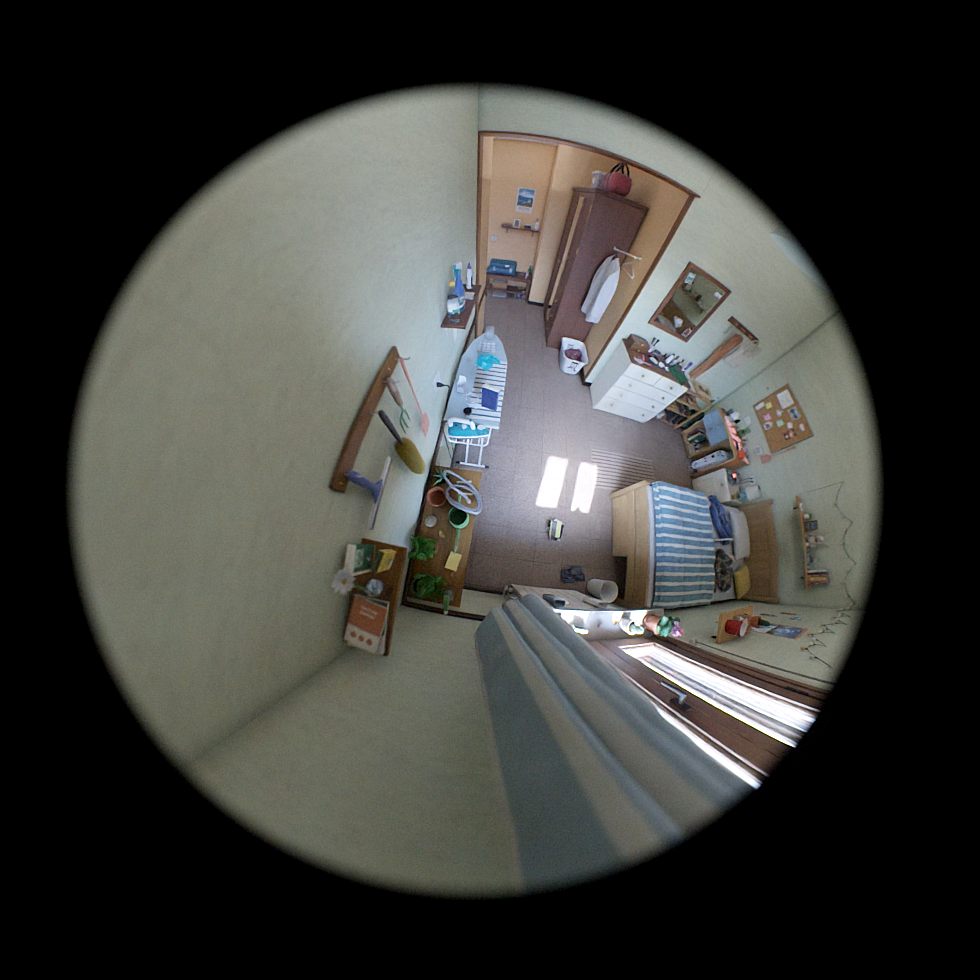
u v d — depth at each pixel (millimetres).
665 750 52
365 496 566
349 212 173
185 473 116
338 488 418
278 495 270
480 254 1296
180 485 111
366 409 469
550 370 2513
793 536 753
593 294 1588
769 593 870
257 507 230
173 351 68
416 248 435
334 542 442
